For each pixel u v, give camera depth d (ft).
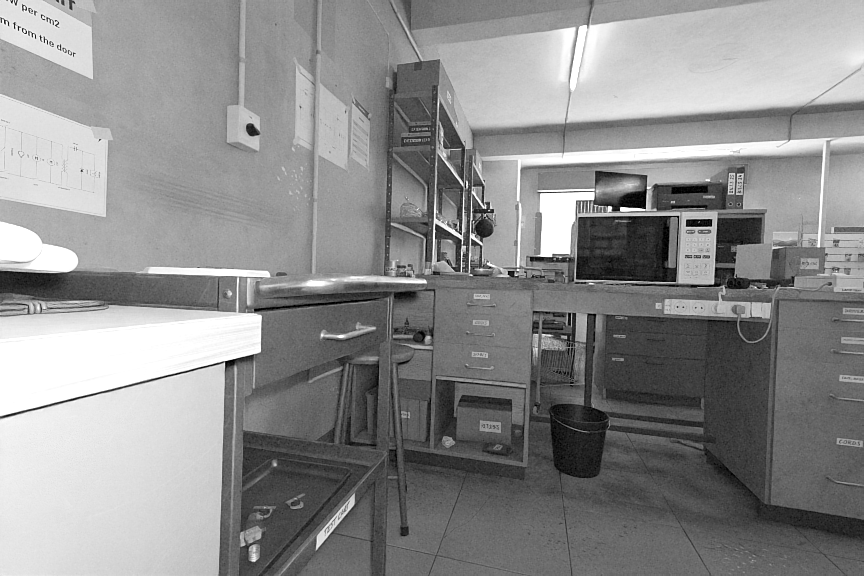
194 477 0.931
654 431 6.258
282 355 1.522
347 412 5.008
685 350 9.362
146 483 0.817
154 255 3.192
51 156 2.512
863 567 4.141
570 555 4.107
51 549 0.663
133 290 1.443
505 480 5.604
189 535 0.925
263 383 1.422
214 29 3.694
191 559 0.933
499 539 4.317
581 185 21.206
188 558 0.925
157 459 0.838
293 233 4.960
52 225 2.532
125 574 0.784
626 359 9.686
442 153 8.594
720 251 9.627
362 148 6.762
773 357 4.726
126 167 2.959
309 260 5.326
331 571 3.775
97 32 2.750
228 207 3.920
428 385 7.149
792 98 13.430
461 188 10.336
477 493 5.234
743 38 10.328
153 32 3.131
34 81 2.427
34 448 0.634
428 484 5.421
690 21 9.720
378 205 7.519
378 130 7.396
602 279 5.350
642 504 5.122
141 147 3.063
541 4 8.188
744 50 10.834
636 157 18.990
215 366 0.977
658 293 4.932
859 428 4.483
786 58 11.167
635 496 5.310
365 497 5.051
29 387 0.582
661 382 9.497
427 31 8.915
